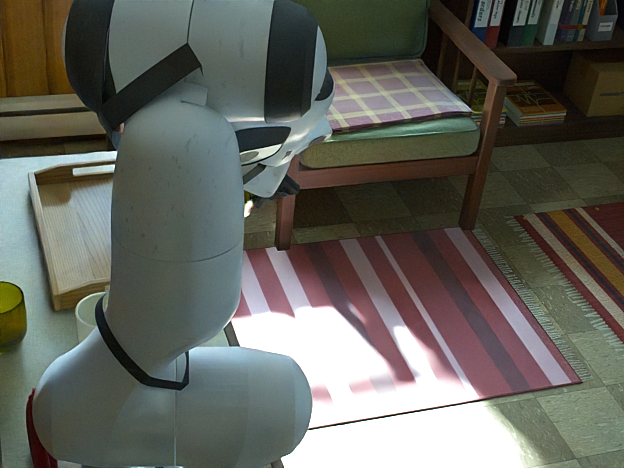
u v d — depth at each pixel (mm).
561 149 3935
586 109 3979
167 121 736
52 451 859
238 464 883
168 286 772
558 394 2760
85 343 860
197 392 859
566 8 3637
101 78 765
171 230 747
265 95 779
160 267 764
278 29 769
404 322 2947
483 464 2519
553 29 3645
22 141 3595
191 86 767
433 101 3187
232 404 860
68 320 1486
